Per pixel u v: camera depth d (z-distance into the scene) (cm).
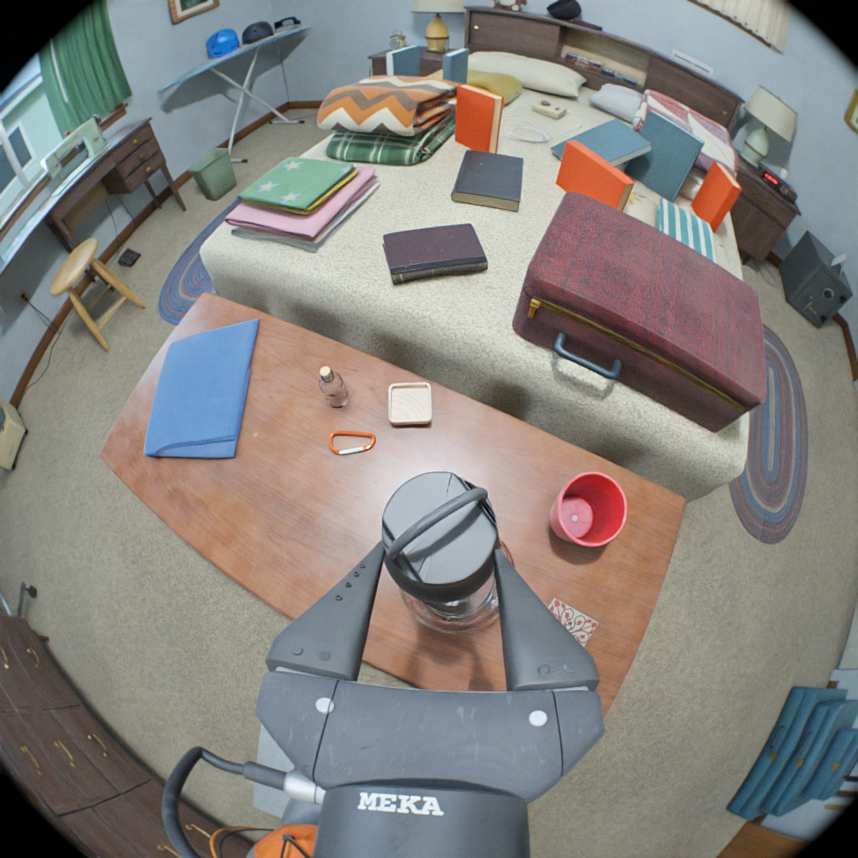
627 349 55.0
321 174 70.7
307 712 9.0
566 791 78.7
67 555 99.1
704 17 52.7
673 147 71.2
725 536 109.7
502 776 7.4
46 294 122.0
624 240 56.7
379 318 71.8
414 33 141.0
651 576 55.4
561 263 53.5
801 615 94.9
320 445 62.7
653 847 59.1
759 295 155.7
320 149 90.9
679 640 97.4
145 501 57.8
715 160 71.6
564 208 59.0
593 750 84.7
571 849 65.8
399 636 52.2
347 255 72.8
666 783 75.0
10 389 114.4
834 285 118.4
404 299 68.7
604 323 52.9
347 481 60.6
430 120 77.7
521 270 71.8
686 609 101.1
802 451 121.2
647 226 59.1
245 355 67.5
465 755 8.1
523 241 74.9
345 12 127.3
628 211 79.6
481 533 15.6
